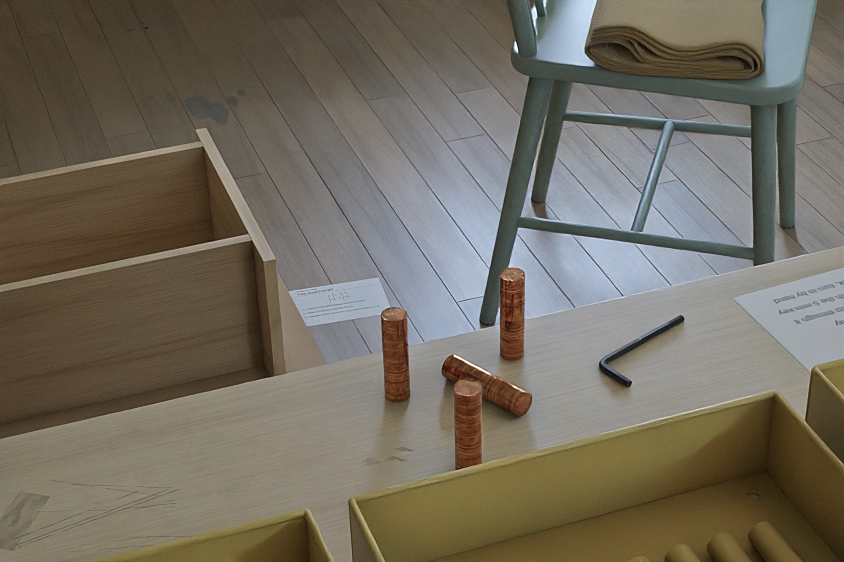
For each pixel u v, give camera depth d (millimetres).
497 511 1068
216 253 2342
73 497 1138
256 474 1153
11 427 2362
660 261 2694
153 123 3145
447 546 1069
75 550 1093
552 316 1305
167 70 3336
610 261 2698
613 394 1219
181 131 3115
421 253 2734
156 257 2319
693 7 2334
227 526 1109
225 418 1207
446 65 3319
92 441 1189
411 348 1274
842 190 2868
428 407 1212
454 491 1046
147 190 2595
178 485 1145
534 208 2844
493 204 2859
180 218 2642
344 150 3035
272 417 1207
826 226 2770
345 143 3058
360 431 1190
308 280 2675
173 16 3557
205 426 1200
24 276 2600
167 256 2321
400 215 2837
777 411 1100
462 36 3431
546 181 2828
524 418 1198
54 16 3577
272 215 2849
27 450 1182
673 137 3043
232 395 1230
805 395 1211
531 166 2416
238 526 1002
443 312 2588
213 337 2415
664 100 3167
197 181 2617
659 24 2275
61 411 2390
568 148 3019
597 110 3140
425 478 1035
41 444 1187
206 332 2406
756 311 1303
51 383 2361
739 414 1098
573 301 2604
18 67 3368
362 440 1182
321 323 2571
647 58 2243
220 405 1220
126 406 2396
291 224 2822
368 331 2550
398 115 3145
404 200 2879
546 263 2698
